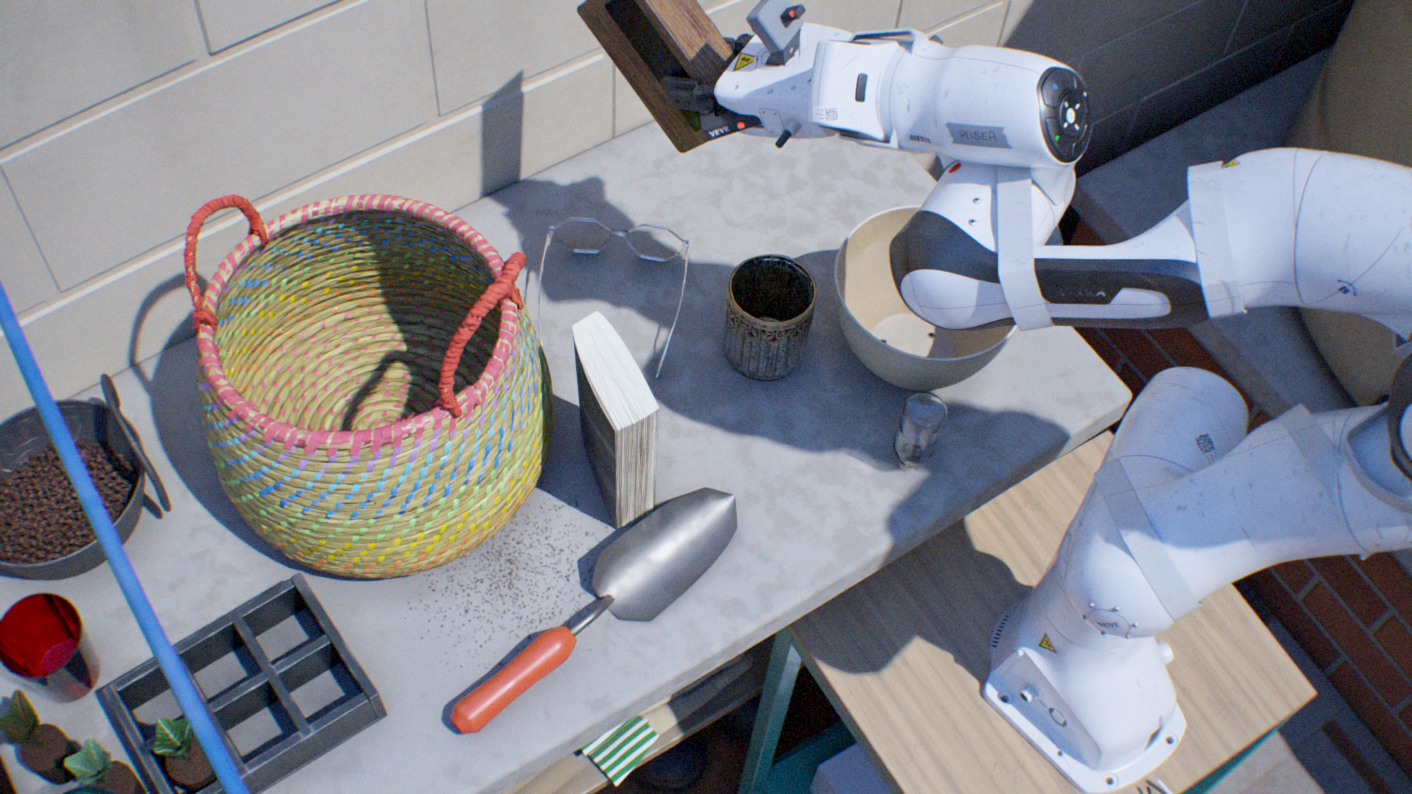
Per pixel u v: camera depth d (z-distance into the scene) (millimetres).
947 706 1441
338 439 1133
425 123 1416
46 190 1188
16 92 1093
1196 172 996
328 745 1201
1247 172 965
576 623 1256
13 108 1103
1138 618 1114
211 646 1221
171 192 1280
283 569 1301
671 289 1485
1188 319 993
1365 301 925
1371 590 2009
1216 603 1513
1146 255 984
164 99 1194
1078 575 1133
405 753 1215
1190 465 1149
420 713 1235
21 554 1289
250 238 1238
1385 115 1736
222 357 1304
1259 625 1500
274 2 1185
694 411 1409
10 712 1104
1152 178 2176
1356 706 2153
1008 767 1409
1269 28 2394
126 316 1362
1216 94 2472
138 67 1151
